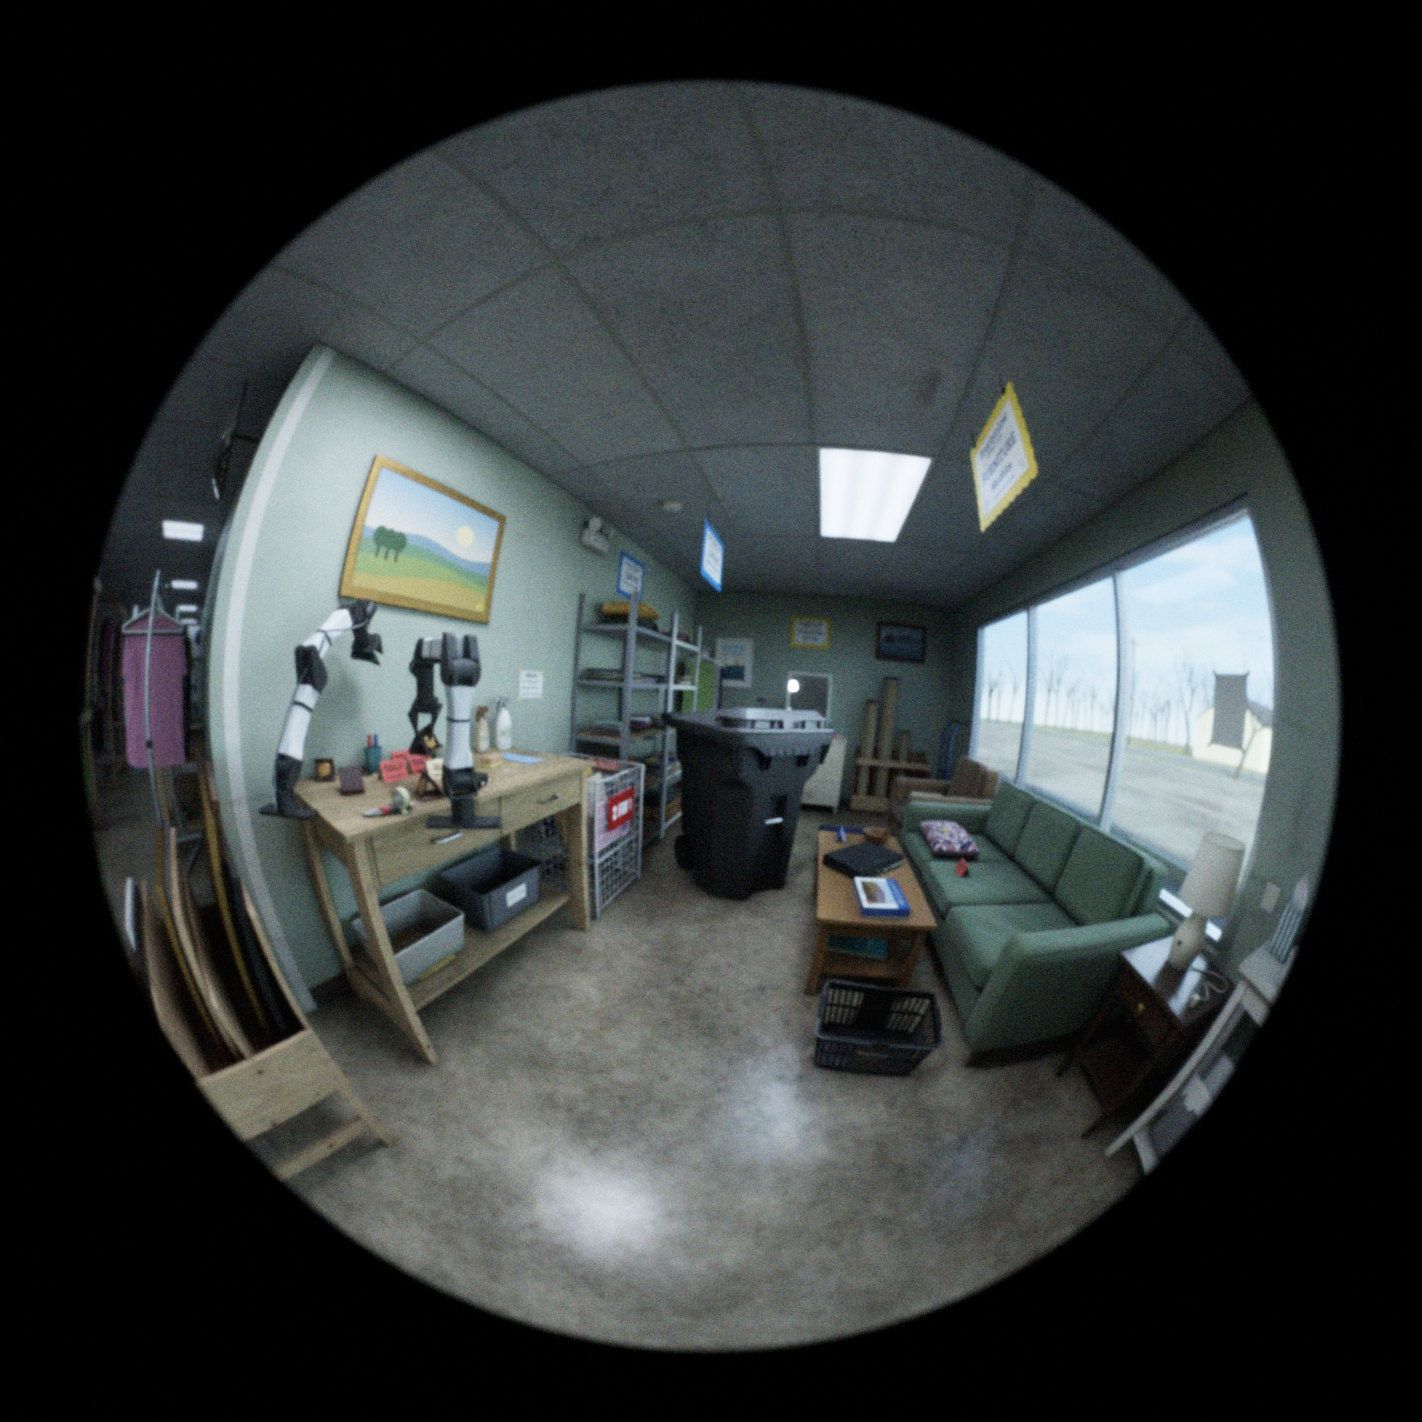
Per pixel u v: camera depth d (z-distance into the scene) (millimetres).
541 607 2110
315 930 779
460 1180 328
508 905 1463
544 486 1917
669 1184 513
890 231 339
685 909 2127
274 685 710
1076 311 277
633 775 2741
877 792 4196
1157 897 686
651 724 3368
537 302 660
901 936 1314
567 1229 287
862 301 639
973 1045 809
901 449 1406
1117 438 665
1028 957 763
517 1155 503
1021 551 2071
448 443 1207
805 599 4472
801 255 507
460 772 833
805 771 2352
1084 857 1107
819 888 1608
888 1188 423
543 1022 1111
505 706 1803
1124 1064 362
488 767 1419
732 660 4723
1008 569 2460
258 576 577
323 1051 314
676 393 1231
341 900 934
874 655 4301
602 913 1982
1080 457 918
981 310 497
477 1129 545
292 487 599
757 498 2183
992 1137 472
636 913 2030
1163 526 729
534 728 2172
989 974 932
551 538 2084
